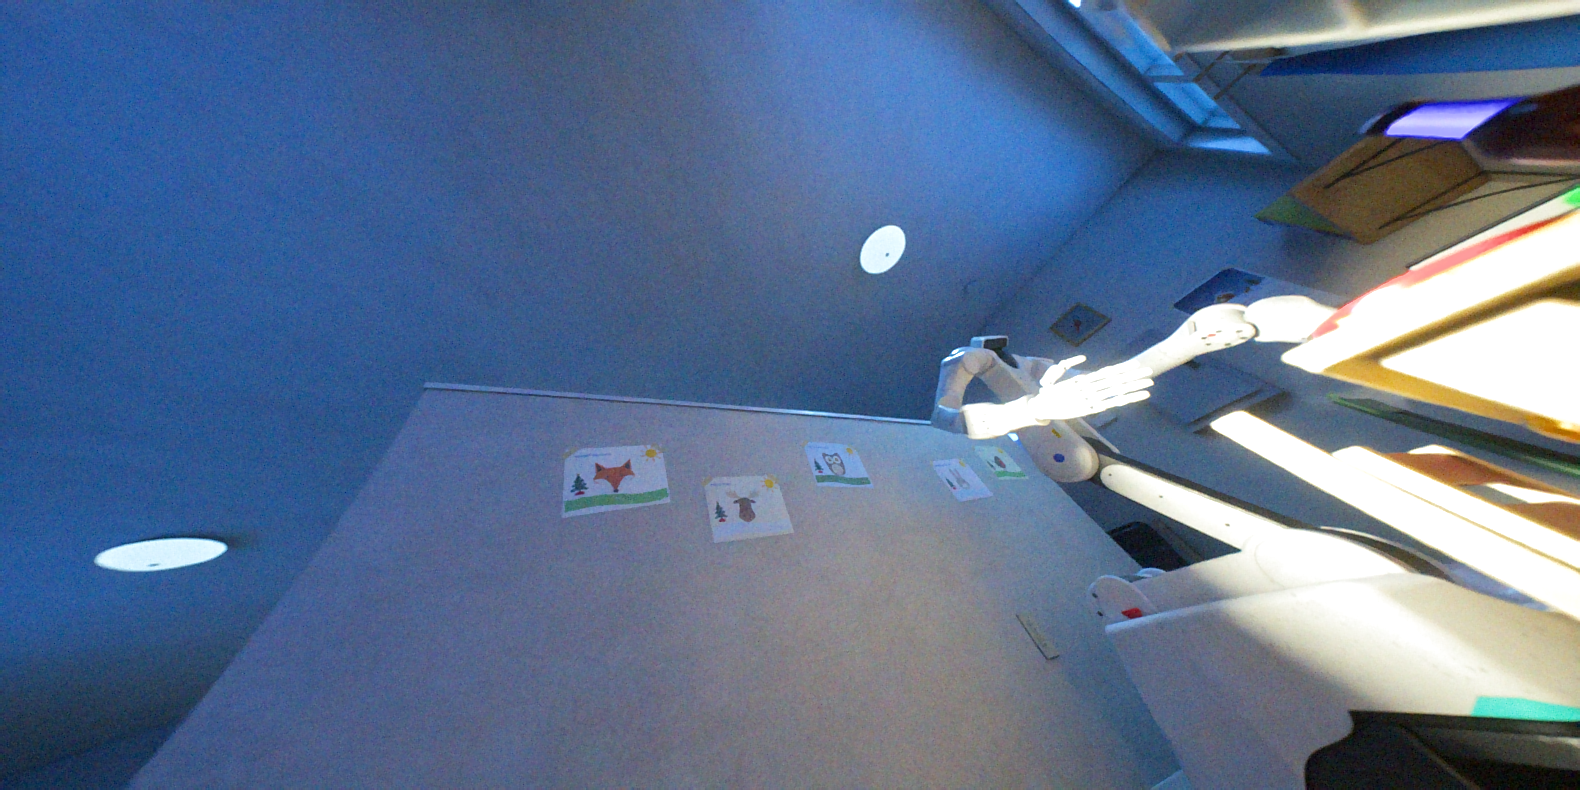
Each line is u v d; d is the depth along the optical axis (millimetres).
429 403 1000
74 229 1665
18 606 2881
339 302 1967
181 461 2405
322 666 644
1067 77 2127
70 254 1712
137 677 3752
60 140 1517
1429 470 752
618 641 777
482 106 1582
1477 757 674
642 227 2042
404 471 865
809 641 922
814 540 1143
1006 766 918
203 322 1930
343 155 1609
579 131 1697
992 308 3355
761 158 1959
